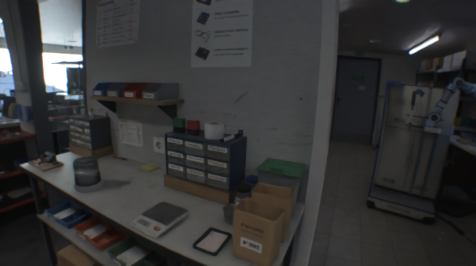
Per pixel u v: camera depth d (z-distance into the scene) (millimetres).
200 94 1065
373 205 2490
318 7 789
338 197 2813
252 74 946
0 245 1597
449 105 2103
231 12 928
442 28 2367
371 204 2504
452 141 2214
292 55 865
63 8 2290
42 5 2174
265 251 567
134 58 1205
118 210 806
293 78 881
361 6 2094
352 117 5479
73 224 1125
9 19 1814
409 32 2742
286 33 858
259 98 952
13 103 1999
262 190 761
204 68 1032
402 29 2660
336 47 826
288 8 835
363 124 5394
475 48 3083
